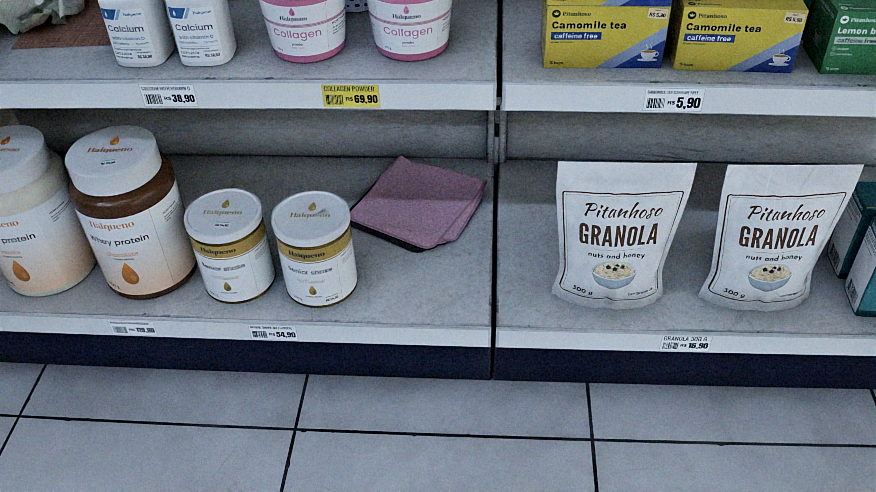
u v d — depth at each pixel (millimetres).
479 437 1092
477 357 1130
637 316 1046
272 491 1038
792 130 1240
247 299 1082
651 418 1106
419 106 899
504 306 1066
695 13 839
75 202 993
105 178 962
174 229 1056
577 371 1138
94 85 905
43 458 1082
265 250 1068
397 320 1053
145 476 1058
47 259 1063
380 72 897
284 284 1108
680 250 1137
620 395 1137
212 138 1319
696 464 1050
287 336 1070
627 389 1145
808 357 1090
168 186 1024
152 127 1311
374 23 897
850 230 1045
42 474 1063
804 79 865
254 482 1049
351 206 1230
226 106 914
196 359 1173
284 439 1098
